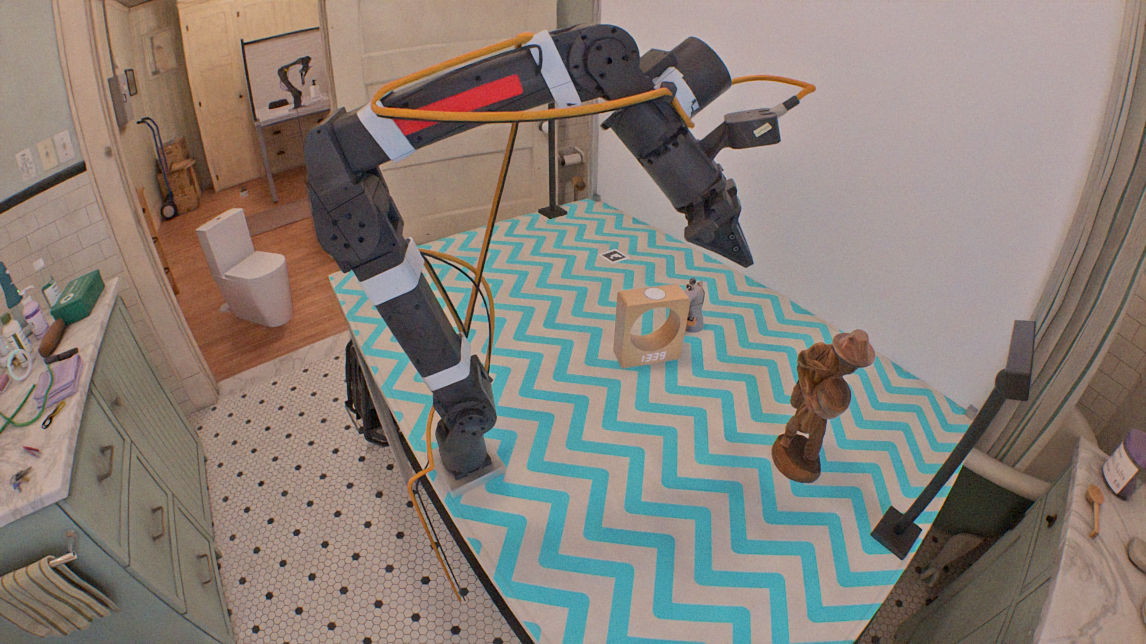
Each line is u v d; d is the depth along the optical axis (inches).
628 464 24.81
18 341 27.00
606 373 30.81
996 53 17.49
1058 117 15.73
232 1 137.80
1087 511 17.37
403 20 58.95
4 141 31.47
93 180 43.88
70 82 35.44
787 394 28.88
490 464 24.04
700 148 15.92
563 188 99.90
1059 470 36.20
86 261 47.70
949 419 25.97
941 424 25.69
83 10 31.97
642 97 13.40
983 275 23.27
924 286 27.31
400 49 61.15
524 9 64.66
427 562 52.22
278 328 91.13
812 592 17.98
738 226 18.15
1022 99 17.29
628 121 15.47
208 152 163.45
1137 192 17.20
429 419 22.98
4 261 37.13
